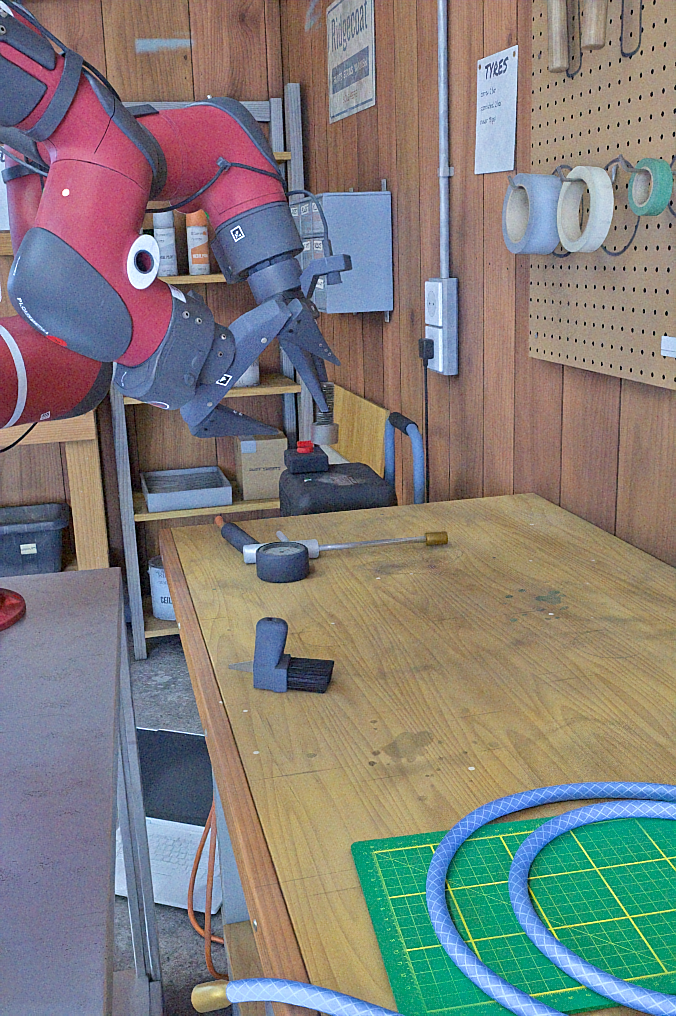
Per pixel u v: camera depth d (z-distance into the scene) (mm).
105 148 787
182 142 927
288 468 1972
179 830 2239
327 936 591
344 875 649
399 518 1502
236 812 727
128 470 3091
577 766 775
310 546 1307
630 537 1340
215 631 1078
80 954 648
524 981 543
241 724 864
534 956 562
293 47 3070
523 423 1650
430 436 2129
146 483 3409
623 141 1211
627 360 1254
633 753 791
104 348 821
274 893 633
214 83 3213
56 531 3121
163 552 1389
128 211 804
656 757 783
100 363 1254
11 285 783
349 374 2767
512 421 1694
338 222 2216
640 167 1086
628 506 1338
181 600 1178
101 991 614
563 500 1531
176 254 3316
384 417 2411
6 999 608
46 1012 597
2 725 975
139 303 817
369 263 2257
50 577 1426
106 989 618
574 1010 521
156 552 3549
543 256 1458
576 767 773
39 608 1300
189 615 1129
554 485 1557
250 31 3201
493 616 1095
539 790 719
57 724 974
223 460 3528
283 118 3294
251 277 1019
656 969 547
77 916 686
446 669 962
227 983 560
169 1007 1732
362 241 2240
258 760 801
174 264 3057
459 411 1942
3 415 1156
